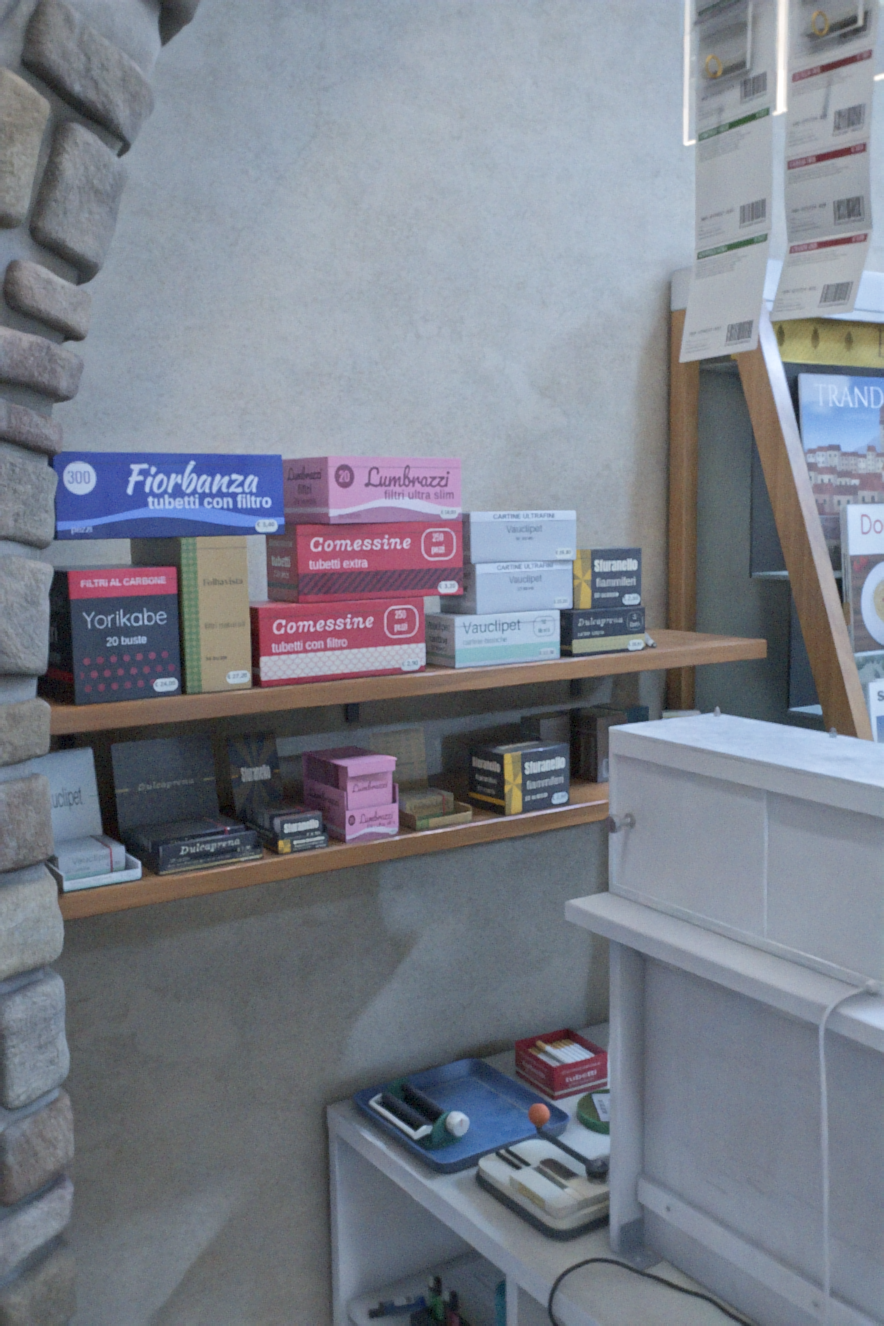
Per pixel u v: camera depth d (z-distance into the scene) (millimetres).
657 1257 1427
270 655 1412
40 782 1169
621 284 1977
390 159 1739
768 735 1370
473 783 1655
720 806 1301
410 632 1512
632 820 1414
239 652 1393
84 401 1544
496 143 1829
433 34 1757
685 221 2035
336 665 1460
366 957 1838
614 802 1440
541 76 1860
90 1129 1635
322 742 1765
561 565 1640
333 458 1436
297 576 1442
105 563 1576
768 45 1061
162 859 1372
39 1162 1188
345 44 1687
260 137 1635
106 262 1543
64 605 1298
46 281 1107
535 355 1901
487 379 1858
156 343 1586
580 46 1893
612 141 1941
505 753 1605
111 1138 1652
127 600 1320
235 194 1624
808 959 1212
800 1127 1244
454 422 1834
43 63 1067
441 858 1893
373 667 1488
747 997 1274
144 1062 1667
